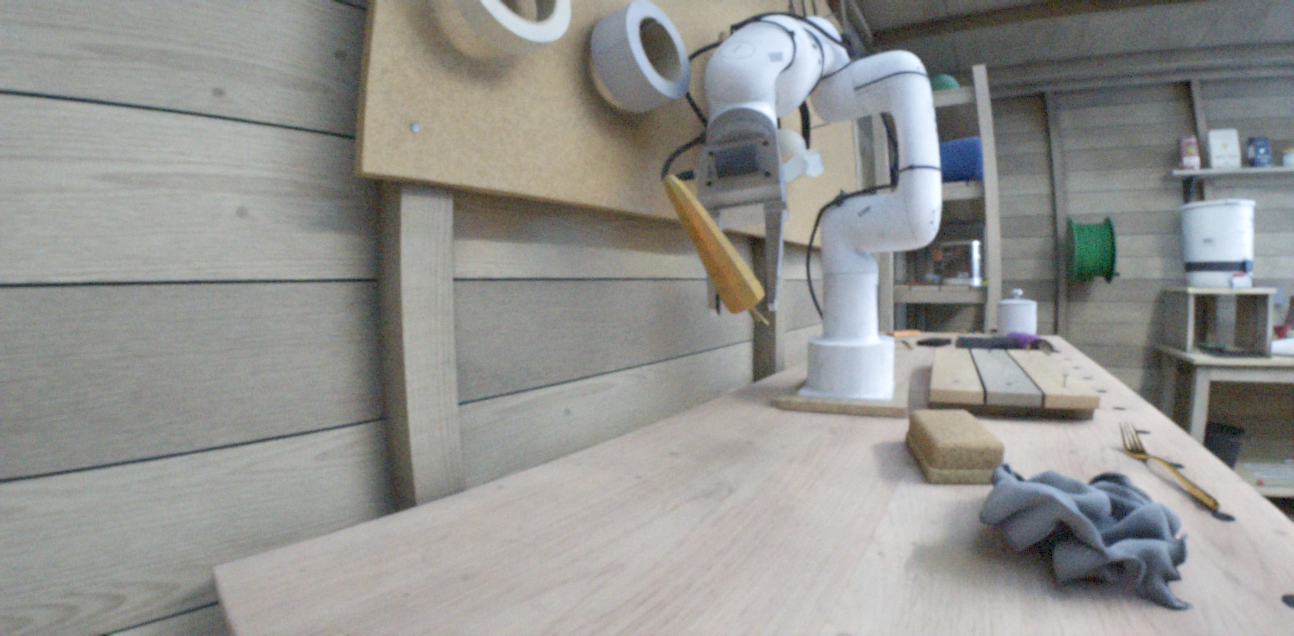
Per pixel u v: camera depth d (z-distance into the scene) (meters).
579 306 0.584
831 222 0.667
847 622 0.215
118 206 0.233
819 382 0.665
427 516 0.342
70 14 0.193
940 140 2.161
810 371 0.687
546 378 0.543
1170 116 1.833
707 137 0.502
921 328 2.661
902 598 0.229
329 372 0.355
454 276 0.450
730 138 0.479
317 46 0.335
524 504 0.373
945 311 2.658
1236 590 0.158
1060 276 2.224
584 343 0.591
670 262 0.736
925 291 1.680
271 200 0.317
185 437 0.266
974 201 1.860
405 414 0.365
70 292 0.211
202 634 0.255
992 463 0.357
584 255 0.591
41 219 0.195
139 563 0.231
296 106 0.327
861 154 1.785
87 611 0.198
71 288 0.211
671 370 0.740
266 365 0.315
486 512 0.355
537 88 0.442
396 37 0.327
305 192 0.338
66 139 0.203
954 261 1.661
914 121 0.560
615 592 0.255
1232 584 0.164
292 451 0.328
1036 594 0.208
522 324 0.516
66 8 0.190
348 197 0.366
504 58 0.410
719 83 0.481
